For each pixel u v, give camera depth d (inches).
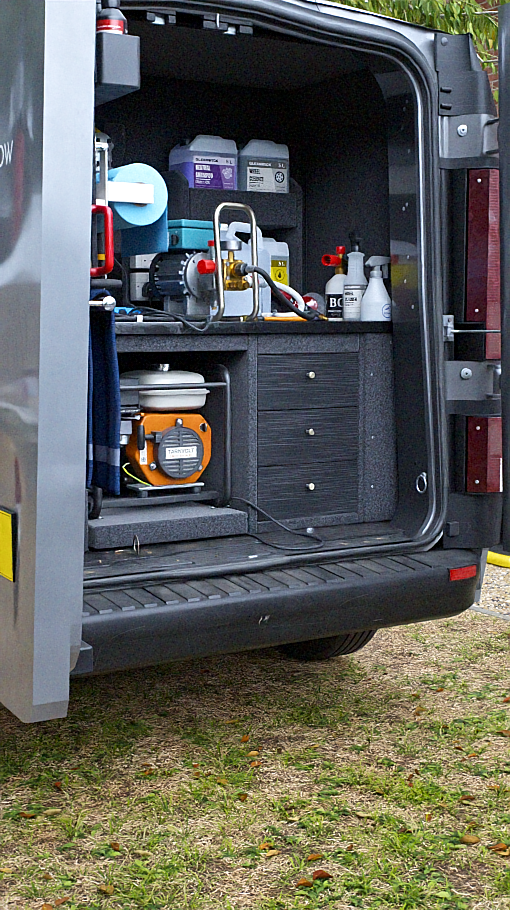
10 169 79.89
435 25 282.93
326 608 124.04
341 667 165.18
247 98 158.47
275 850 107.48
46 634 76.24
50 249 74.04
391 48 131.27
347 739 136.48
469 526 139.61
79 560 77.35
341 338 143.25
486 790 121.09
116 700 150.87
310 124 161.28
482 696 151.79
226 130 157.33
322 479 143.90
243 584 121.60
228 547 132.66
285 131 161.85
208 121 155.88
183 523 133.55
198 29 127.60
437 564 132.14
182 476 137.67
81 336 76.01
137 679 159.87
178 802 117.59
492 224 135.48
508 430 132.27
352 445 145.69
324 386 142.83
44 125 73.15
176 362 147.86
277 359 139.17
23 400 77.07
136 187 81.60
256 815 114.89
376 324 144.94
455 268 137.80
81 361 76.16
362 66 146.29
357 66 146.28
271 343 138.38
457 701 150.15
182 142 150.60
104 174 80.67
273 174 154.81
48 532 75.67
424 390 138.02
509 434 132.17
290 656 169.28
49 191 73.67
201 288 139.69
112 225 76.70
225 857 106.81
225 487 138.97
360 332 144.60
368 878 102.16
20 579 78.01
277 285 143.56
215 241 135.14
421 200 135.64
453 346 138.68
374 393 146.02
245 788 121.76
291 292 145.44
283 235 159.05
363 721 142.44
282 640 123.05
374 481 147.23
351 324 143.08
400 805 117.85
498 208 135.62
